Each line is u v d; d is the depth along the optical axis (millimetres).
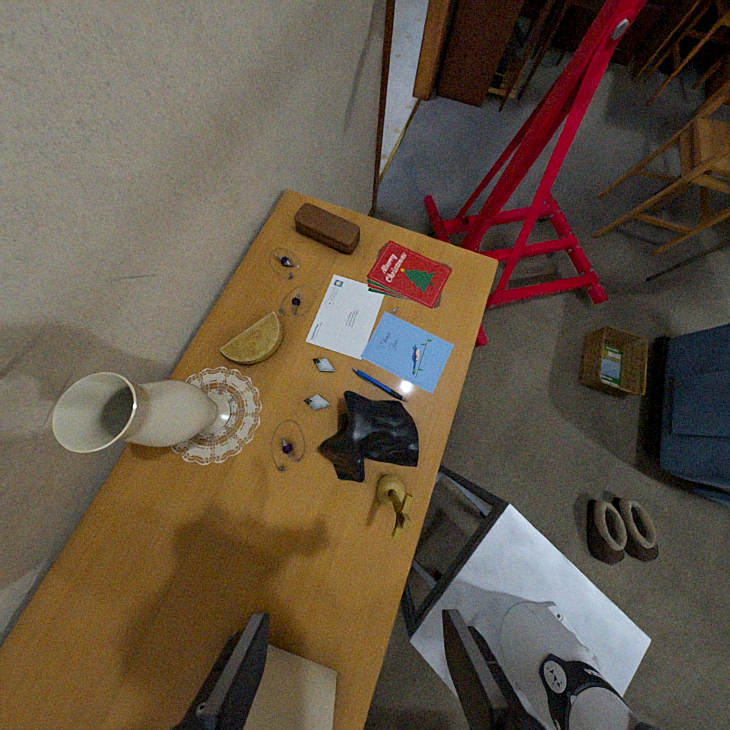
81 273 291
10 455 291
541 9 2031
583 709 327
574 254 1315
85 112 247
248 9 359
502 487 1108
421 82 1702
